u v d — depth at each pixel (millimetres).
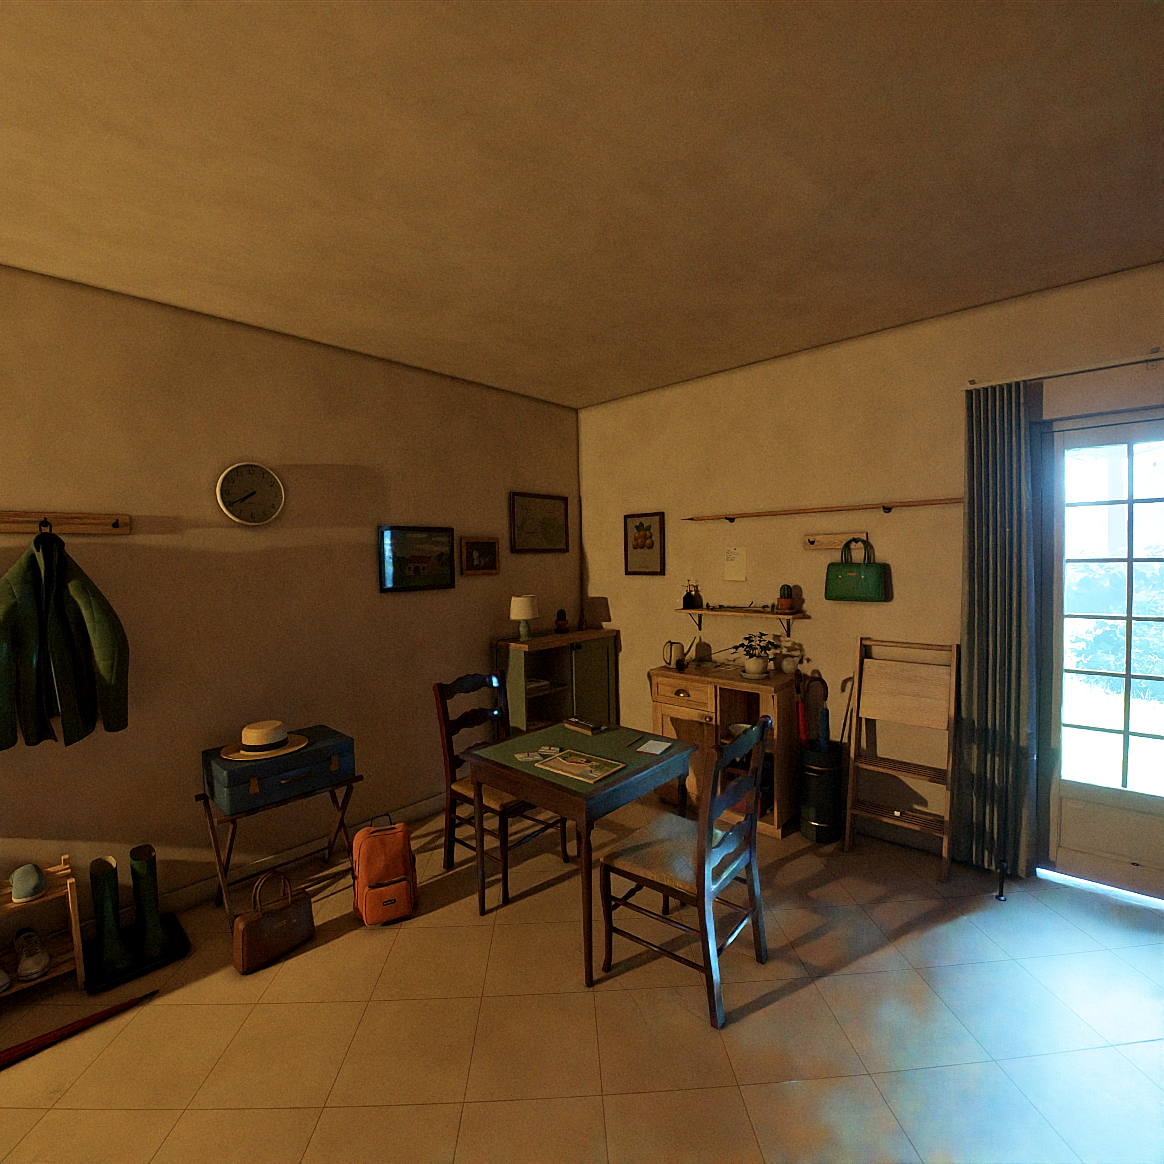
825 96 1371
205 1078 1613
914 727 2856
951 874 2609
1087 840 2461
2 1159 1346
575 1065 1663
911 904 2396
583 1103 1539
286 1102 1542
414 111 1399
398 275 2232
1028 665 2448
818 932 2240
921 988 1917
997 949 2089
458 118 1427
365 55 1229
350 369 3016
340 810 2671
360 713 3076
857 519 3008
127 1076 1610
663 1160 1376
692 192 1753
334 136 1472
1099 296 2293
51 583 2024
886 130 1485
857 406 2983
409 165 1599
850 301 2540
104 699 2125
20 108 1307
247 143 1481
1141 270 2198
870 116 1435
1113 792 2392
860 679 2943
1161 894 2287
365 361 3079
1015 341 2502
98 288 2216
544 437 4097
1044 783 2561
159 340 2377
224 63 1228
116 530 2264
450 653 3511
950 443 2699
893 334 2846
